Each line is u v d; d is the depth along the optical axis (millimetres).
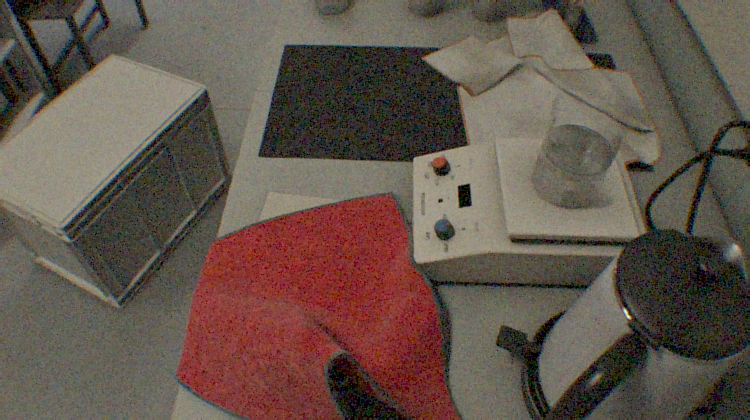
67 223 1316
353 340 603
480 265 633
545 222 608
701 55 817
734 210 728
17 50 1765
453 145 818
